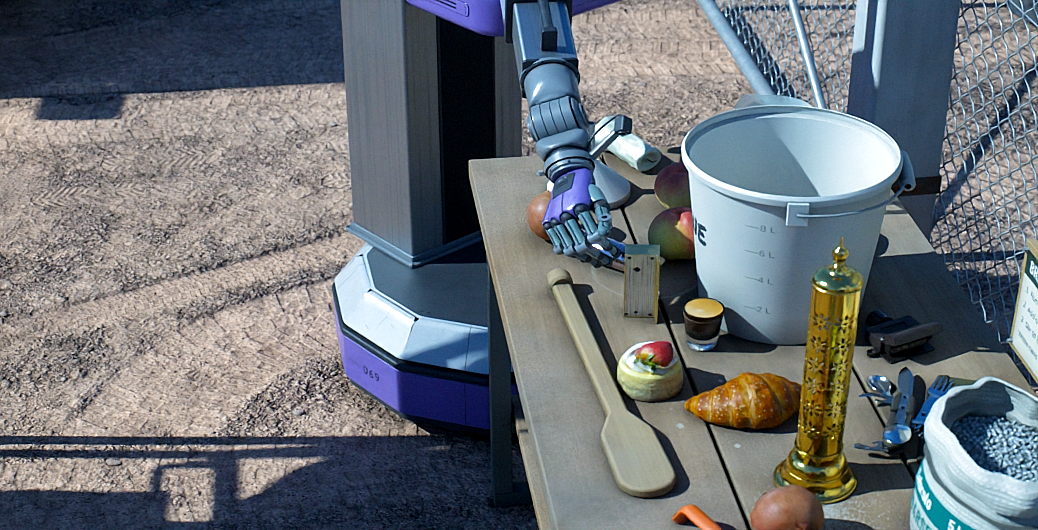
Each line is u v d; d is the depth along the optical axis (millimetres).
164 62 4500
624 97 4333
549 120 2238
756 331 2076
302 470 2841
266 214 3714
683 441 1888
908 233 2353
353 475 2832
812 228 1982
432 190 3035
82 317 3286
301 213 3722
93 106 4226
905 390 1962
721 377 2012
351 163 3114
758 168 2215
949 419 1691
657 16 4866
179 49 4586
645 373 1957
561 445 1878
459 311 2915
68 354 3158
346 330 2975
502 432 2695
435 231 3075
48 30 4701
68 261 3493
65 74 4412
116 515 2701
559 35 2376
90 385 3061
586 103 4296
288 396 3053
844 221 1990
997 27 4819
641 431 1880
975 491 1557
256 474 2826
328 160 3971
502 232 2345
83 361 3137
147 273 3458
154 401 3021
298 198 3789
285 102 4272
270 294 3392
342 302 3033
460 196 3090
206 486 2788
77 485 2773
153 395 3039
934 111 3138
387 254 3097
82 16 4805
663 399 1962
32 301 3336
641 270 2108
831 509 1770
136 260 3507
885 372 2023
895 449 1848
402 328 2899
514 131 3134
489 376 2666
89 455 2856
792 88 4401
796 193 2227
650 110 4263
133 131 4095
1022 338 1986
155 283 3420
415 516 2732
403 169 2990
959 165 3985
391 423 2981
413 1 2818
